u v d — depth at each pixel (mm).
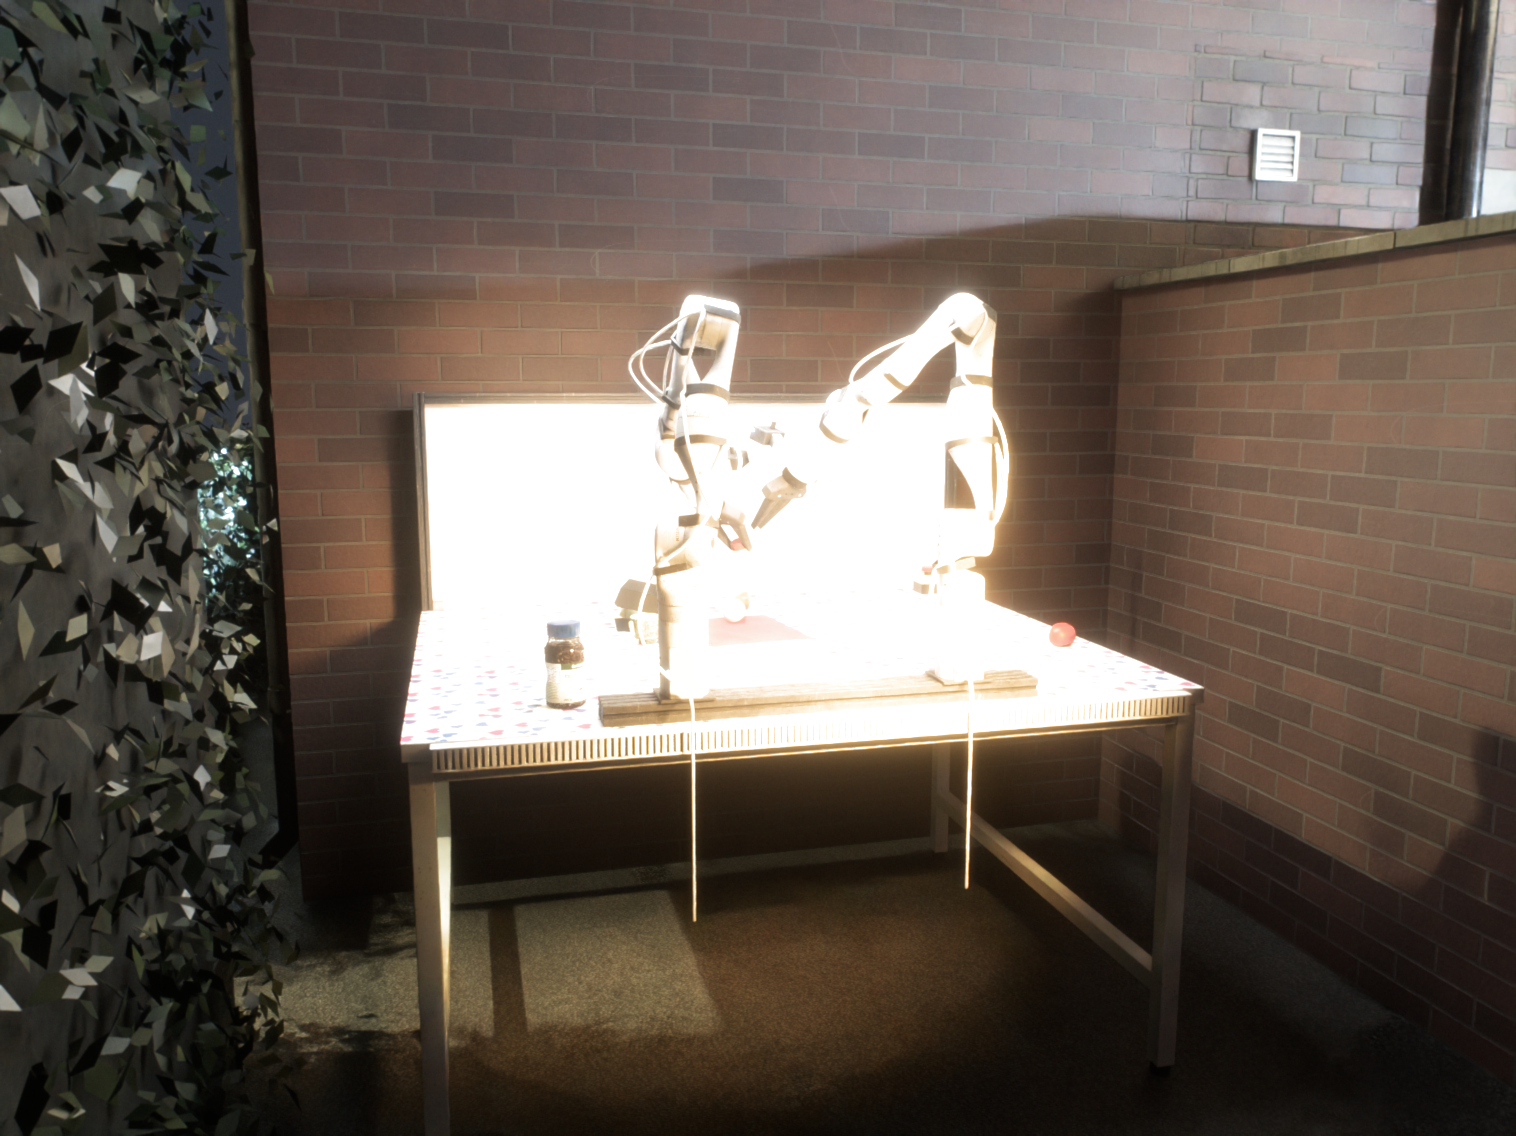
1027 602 3892
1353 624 2895
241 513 2479
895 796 3870
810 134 3471
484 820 3519
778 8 3392
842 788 3815
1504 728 2489
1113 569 3933
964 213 3633
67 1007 1517
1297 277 3036
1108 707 2331
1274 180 3882
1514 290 2425
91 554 1696
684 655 2135
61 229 1620
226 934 2545
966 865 2289
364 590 3329
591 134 3308
